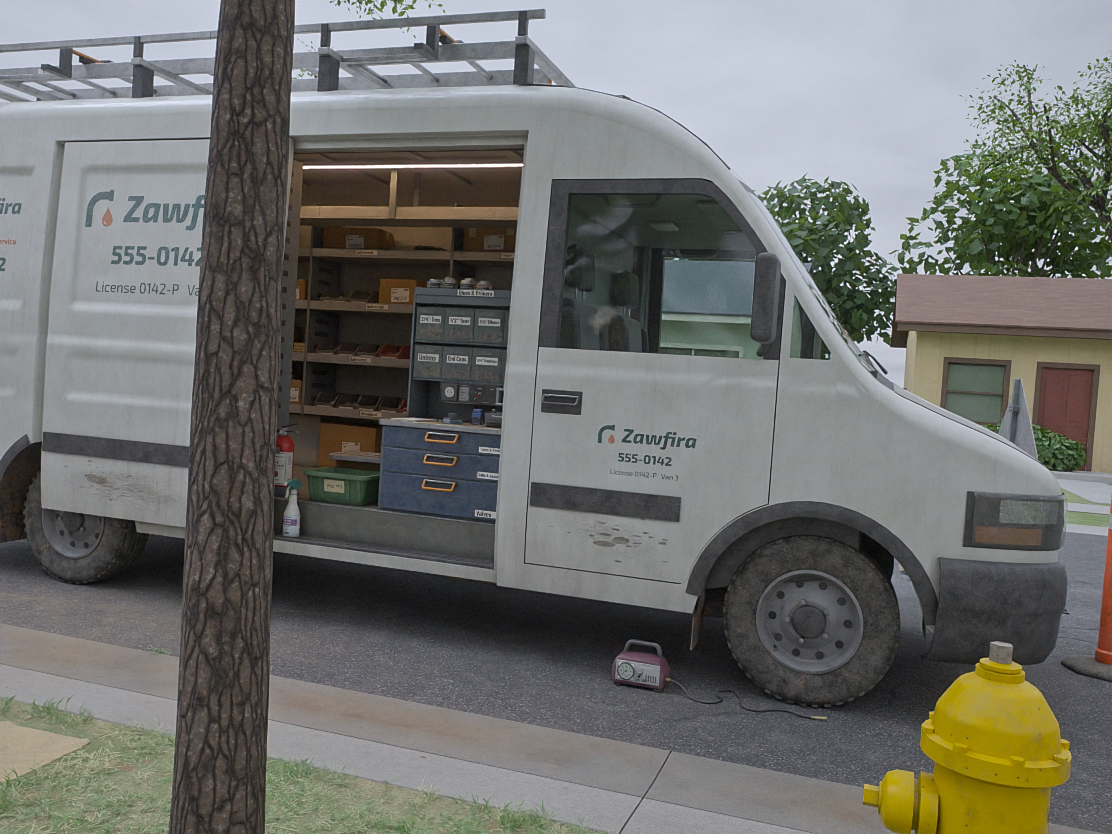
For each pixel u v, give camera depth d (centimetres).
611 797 285.5
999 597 354.6
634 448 392.4
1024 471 357.2
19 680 350.6
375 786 281.3
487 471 436.3
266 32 210.8
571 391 400.5
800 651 386.1
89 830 246.3
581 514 400.1
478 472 437.7
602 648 447.2
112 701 335.6
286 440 483.5
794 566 381.6
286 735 315.8
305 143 453.3
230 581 196.2
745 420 377.9
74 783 272.4
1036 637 361.1
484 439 436.6
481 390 466.0
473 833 255.1
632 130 396.7
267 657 204.7
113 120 484.3
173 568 555.2
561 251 404.0
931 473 358.9
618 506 394.1
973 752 170.6
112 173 483.7
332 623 459.5
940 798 178.0
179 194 470.1
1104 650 461.5
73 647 396.7
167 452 467.5
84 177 489.0
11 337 499.8
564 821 265.9
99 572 495.0
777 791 299.6
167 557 584.3
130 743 302.4
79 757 289.6
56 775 276.7
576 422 400.3
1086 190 1079.3
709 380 382.3
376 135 437.9
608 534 396.1
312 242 616.6
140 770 283.7
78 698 335.8
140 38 484.4
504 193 604.9
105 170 484.8
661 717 359.0
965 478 357.1
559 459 402.9
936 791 178.8
